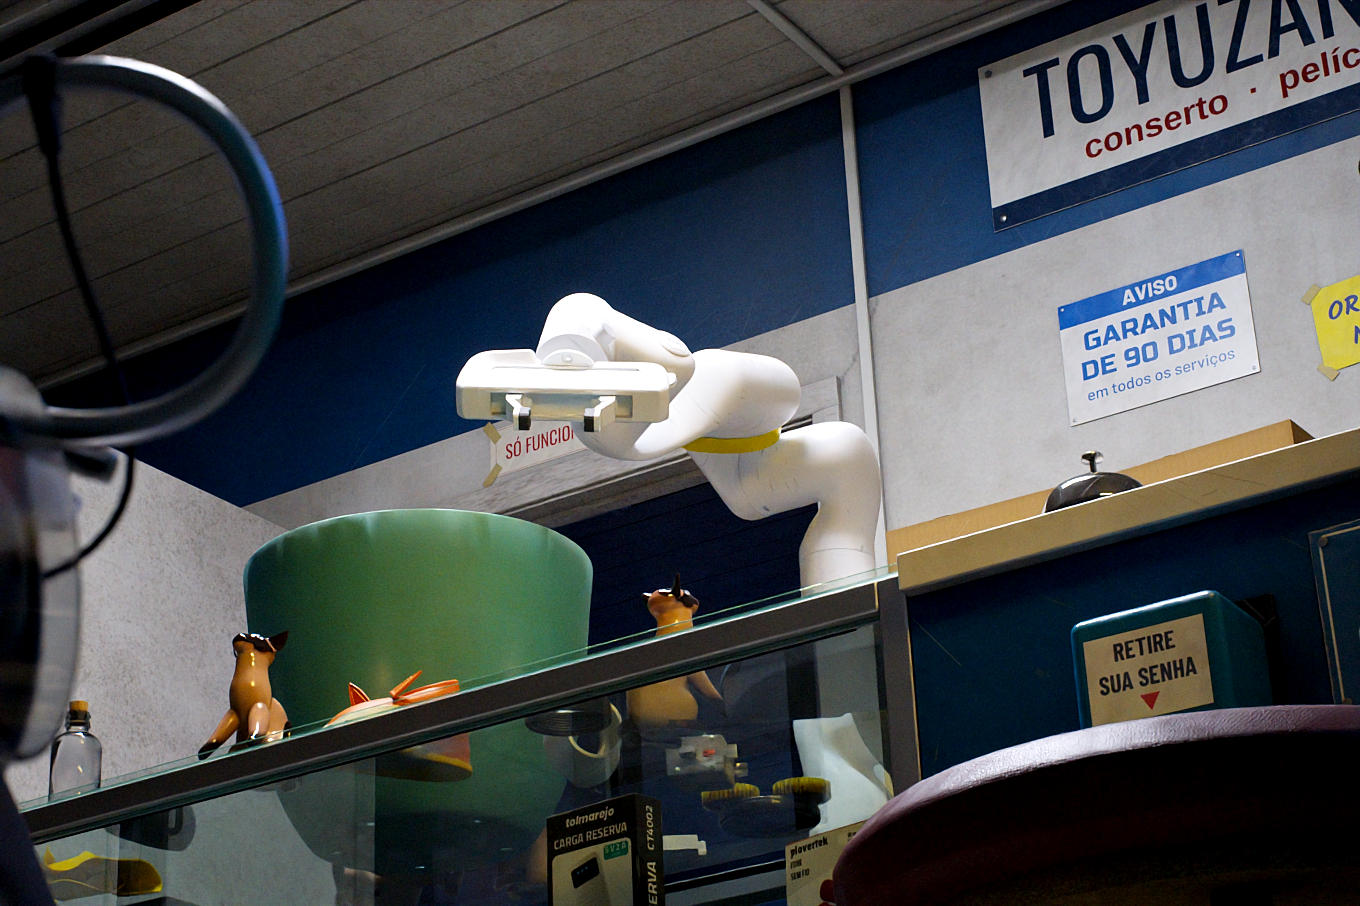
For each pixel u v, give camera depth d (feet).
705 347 14.094
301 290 15.978
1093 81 13.216
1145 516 4.902
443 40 13.675
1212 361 12.316
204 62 13.768
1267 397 12.102
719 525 19.868
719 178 14.430
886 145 13.846
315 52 13.727
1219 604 4.542
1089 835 3.073
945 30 13.768
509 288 15.060
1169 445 12.309
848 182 13.863
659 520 19.728
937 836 3.193
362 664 6.735
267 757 6.026
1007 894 3.180
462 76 13.998
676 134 14.605
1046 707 4.933
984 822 3.140
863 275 13.609
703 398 8.910
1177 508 4.869
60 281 15.894
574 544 7.119
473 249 15.326
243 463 15.838
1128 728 3.107
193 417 0.818
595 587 20.938
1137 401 12.474
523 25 13.580
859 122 14.000
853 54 13.974
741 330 13.992
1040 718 4.933
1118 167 12.963
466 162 14.818
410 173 14.903
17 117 14.182
